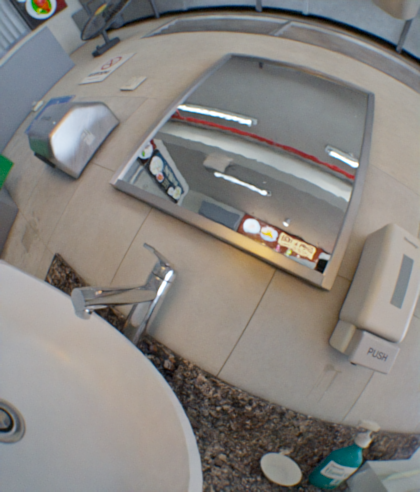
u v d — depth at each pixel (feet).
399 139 1.279
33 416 0.337
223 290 1.203
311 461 0.741
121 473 0.328
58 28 2.594
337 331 0.966
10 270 0.631
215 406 0.971
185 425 0.476
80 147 1.465
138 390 0.679
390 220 1.139
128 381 0.720
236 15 2.464
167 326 1.193
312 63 1.667
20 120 2.644
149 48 2.325
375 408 0.821
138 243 1.362
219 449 0.770
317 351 1.026
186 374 1.048
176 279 1.260
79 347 0.795
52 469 0.179
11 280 0.636
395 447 0.593
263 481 0.550
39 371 0.571
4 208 1.546
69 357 0.754
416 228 1.086
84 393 0.647
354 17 1.509
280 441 0.840
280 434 0.858
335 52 1.731
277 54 1.777
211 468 0.595
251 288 1.182
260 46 1.876
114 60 2.398
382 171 1.237
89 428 0.478
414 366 0.839
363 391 0.887
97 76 2.298
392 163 1.236
